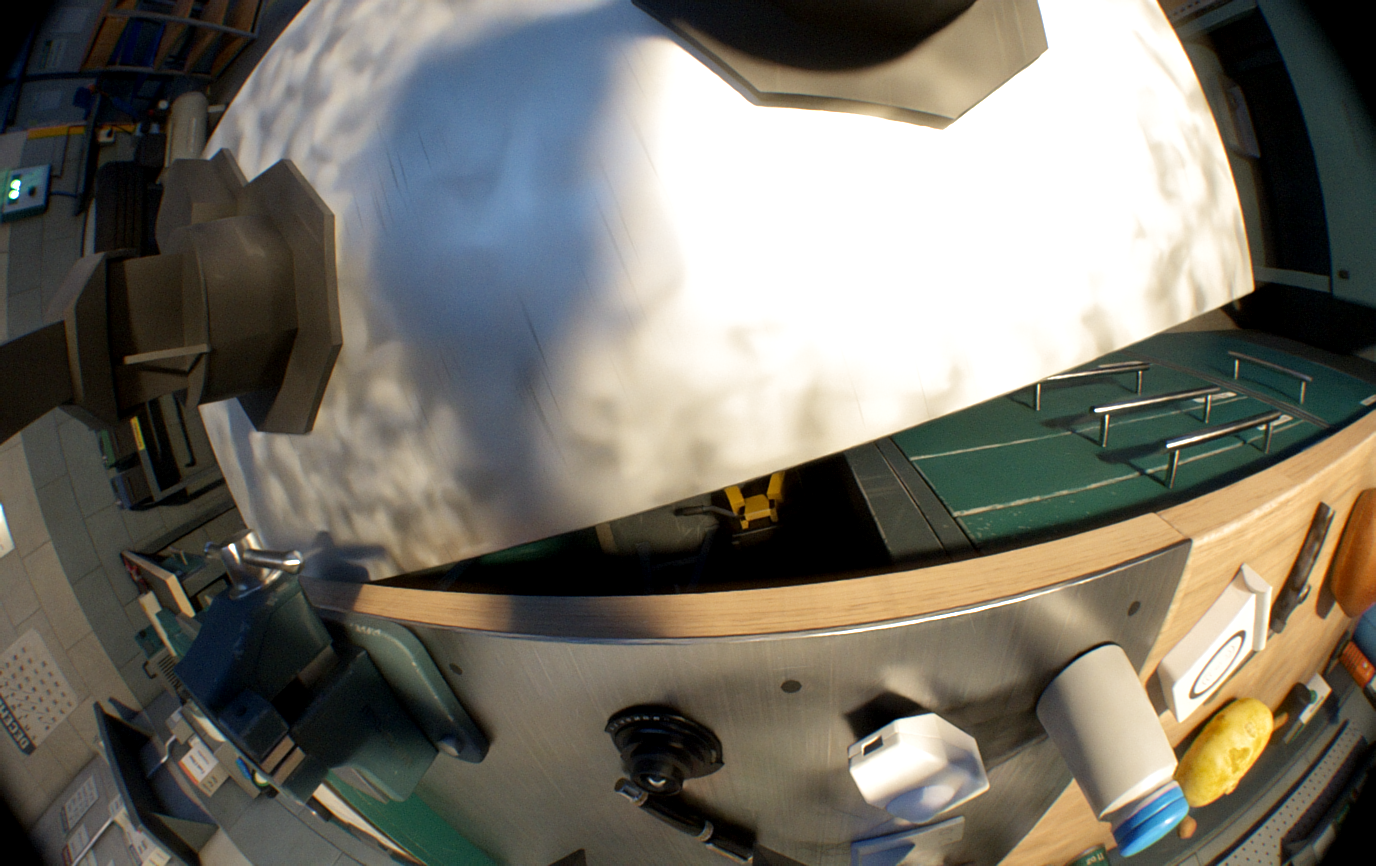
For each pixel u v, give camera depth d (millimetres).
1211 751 111
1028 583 154
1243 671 125
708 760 199
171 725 551
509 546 249
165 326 141
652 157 169
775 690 180
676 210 176
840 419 192
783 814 221
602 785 238
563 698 208
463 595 246
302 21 152
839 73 135
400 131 179
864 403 188
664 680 189
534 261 193
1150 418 327
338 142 185
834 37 129
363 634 211
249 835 401
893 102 135
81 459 612
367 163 188
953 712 170
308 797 116
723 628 186
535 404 216
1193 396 260
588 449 219
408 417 234
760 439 202
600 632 198
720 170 167
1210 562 117
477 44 158
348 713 184
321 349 222
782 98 148
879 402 186
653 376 201
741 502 704
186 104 726
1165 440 204
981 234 153
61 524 471
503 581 696
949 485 333
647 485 219
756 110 155
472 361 215
